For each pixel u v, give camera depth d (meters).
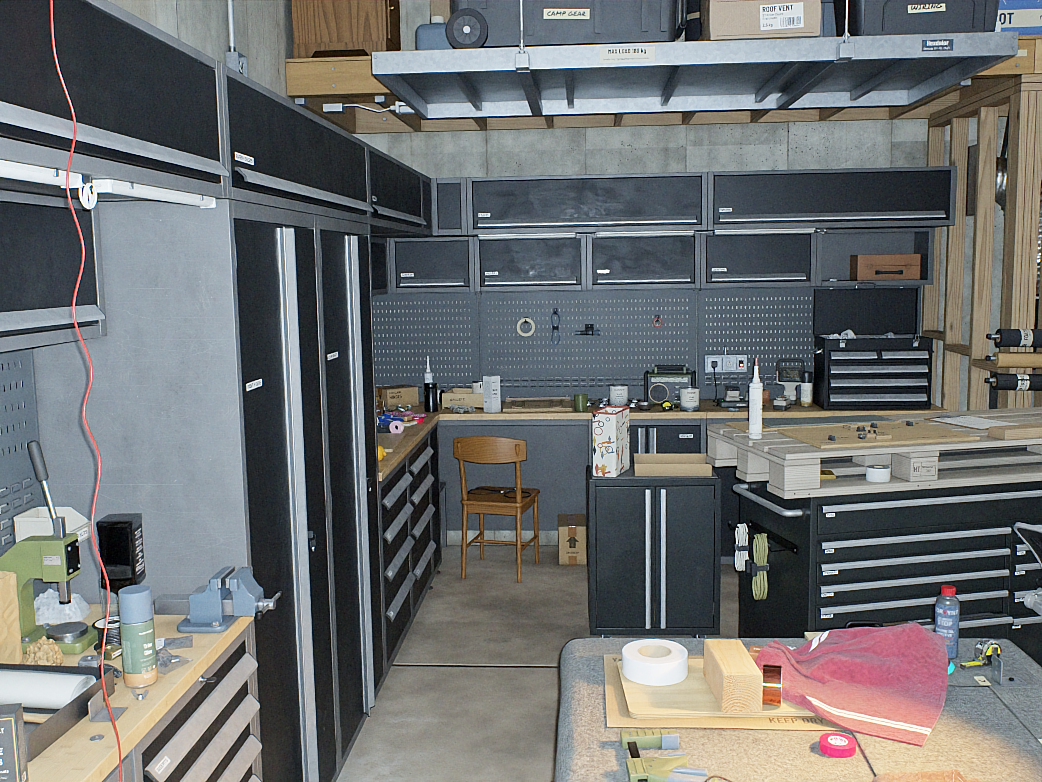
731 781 1.909
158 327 2.474
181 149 2.147
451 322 6.237
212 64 2.327
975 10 3.583
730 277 5.870
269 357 2.733
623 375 6.203
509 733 3.867
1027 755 1.999
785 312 6.086
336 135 3.494
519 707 4.092
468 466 6.408
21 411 2.449
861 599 3.710
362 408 3.745
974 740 2.068
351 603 3.655
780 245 5.850
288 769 2.869
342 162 3.578
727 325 6.120
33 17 1.571
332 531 3.392
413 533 4.905
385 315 6.260
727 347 6.216
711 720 2.180
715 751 2.054
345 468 3.583
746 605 4.202
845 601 3.697
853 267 5.955
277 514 2.791
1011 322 4.820
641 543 4.463
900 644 2.377
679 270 5.909
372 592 4.012
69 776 1.694
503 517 6.433
